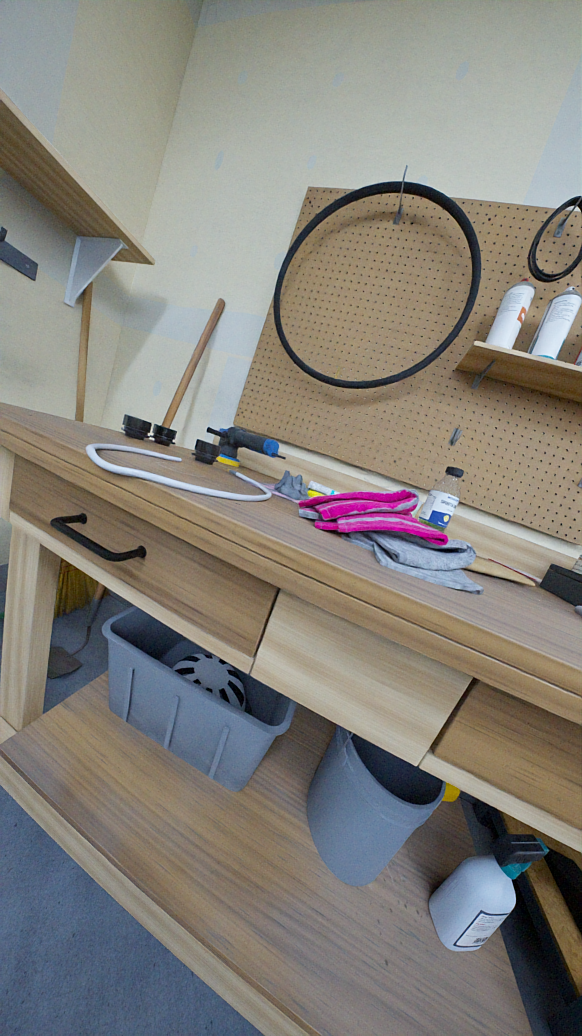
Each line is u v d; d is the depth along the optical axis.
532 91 0.576
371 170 0.696
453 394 0.678
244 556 0.193
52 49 0.566
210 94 0.805
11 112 0.436
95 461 0.216
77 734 0.485
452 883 0.393
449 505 0.552
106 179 0.762
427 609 0.160
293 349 0.787
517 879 0.570
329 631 0.222
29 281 0.703
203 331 0.835
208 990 0.359
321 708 0.231
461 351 0.662
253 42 0.749
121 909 0.402
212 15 0.776
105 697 0.572
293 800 0.508
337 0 0.671
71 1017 0.307
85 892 0.405
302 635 0.230
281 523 0.239
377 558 0.230
